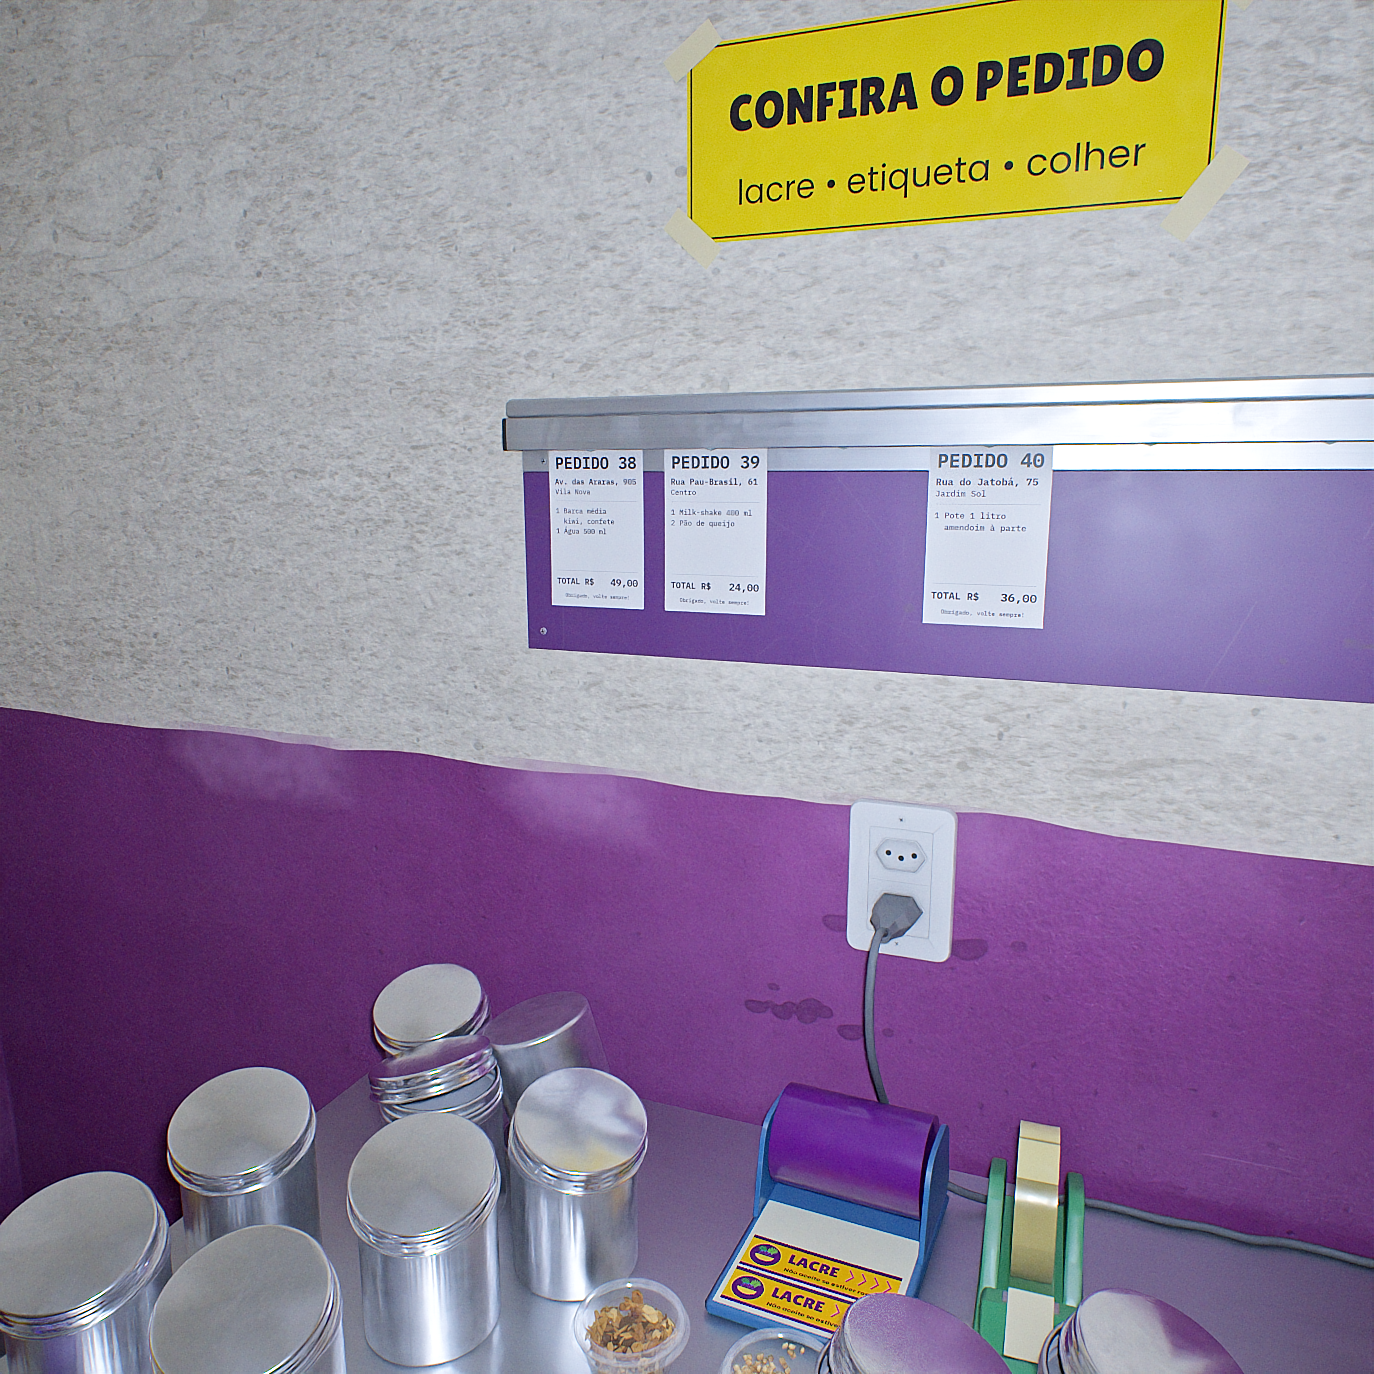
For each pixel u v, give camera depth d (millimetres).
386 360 889
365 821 985
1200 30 639
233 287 933
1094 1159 787
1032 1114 799
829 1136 735
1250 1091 738
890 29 701
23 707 1129
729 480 794
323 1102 1069
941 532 744
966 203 703
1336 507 655
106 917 1139
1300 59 624
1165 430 661
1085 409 675
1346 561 658
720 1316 669
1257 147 640
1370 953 695
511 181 820
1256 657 686
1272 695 687
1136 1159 776
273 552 969
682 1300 688
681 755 853
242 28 883
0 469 1078
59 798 1133
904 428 718
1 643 1124
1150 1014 754
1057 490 712
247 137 900
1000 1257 694
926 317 726
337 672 966
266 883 1044
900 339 735
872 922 775
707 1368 636
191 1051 1127
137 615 1045
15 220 1012
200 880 1077
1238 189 647
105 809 1110
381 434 904
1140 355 682
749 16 734
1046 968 775
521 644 890
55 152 979
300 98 875
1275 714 691
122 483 1021
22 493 1073
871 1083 843
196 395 969
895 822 789
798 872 834
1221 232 654
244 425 955
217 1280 548
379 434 904
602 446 802
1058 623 727
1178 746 716
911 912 780
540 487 854
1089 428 676
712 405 764
